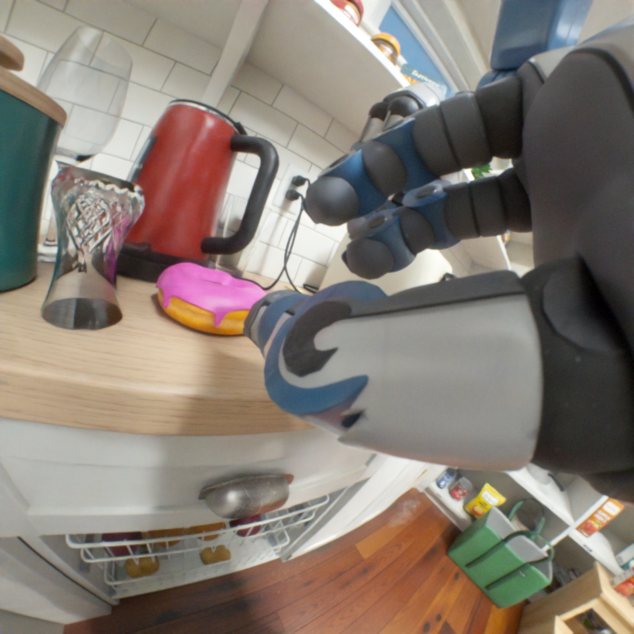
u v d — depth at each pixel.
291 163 0.456
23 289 0.085
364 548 0.672
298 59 0.272
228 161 0.233
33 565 0.087
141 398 0.087
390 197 0.633
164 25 0.191
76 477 0.094
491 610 0.394
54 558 0.111
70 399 0.067
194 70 0.265
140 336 0.119
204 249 0.252
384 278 0.387
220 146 0.209
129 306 0.144
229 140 0.215
